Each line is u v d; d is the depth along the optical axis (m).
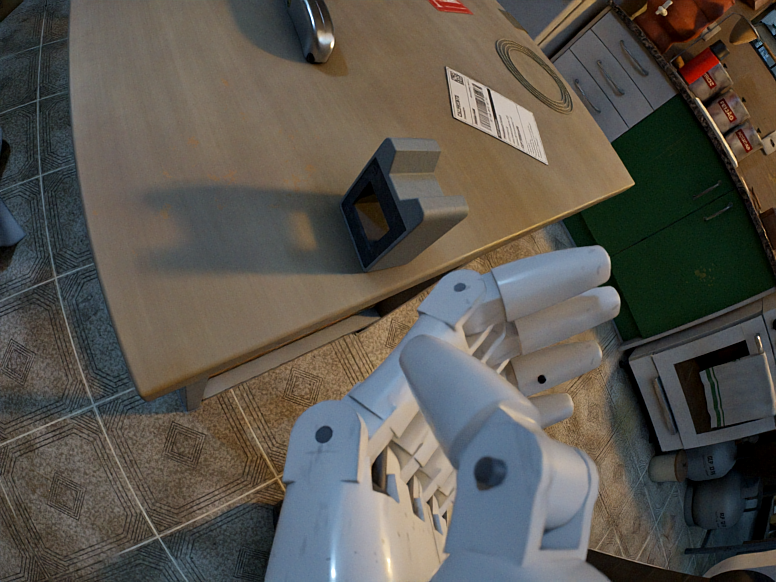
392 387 0.081
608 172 0.436
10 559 0.456
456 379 0.054
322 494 0.065
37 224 0.765
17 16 0.840
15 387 0.626
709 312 1.267
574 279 0.088
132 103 0.185
